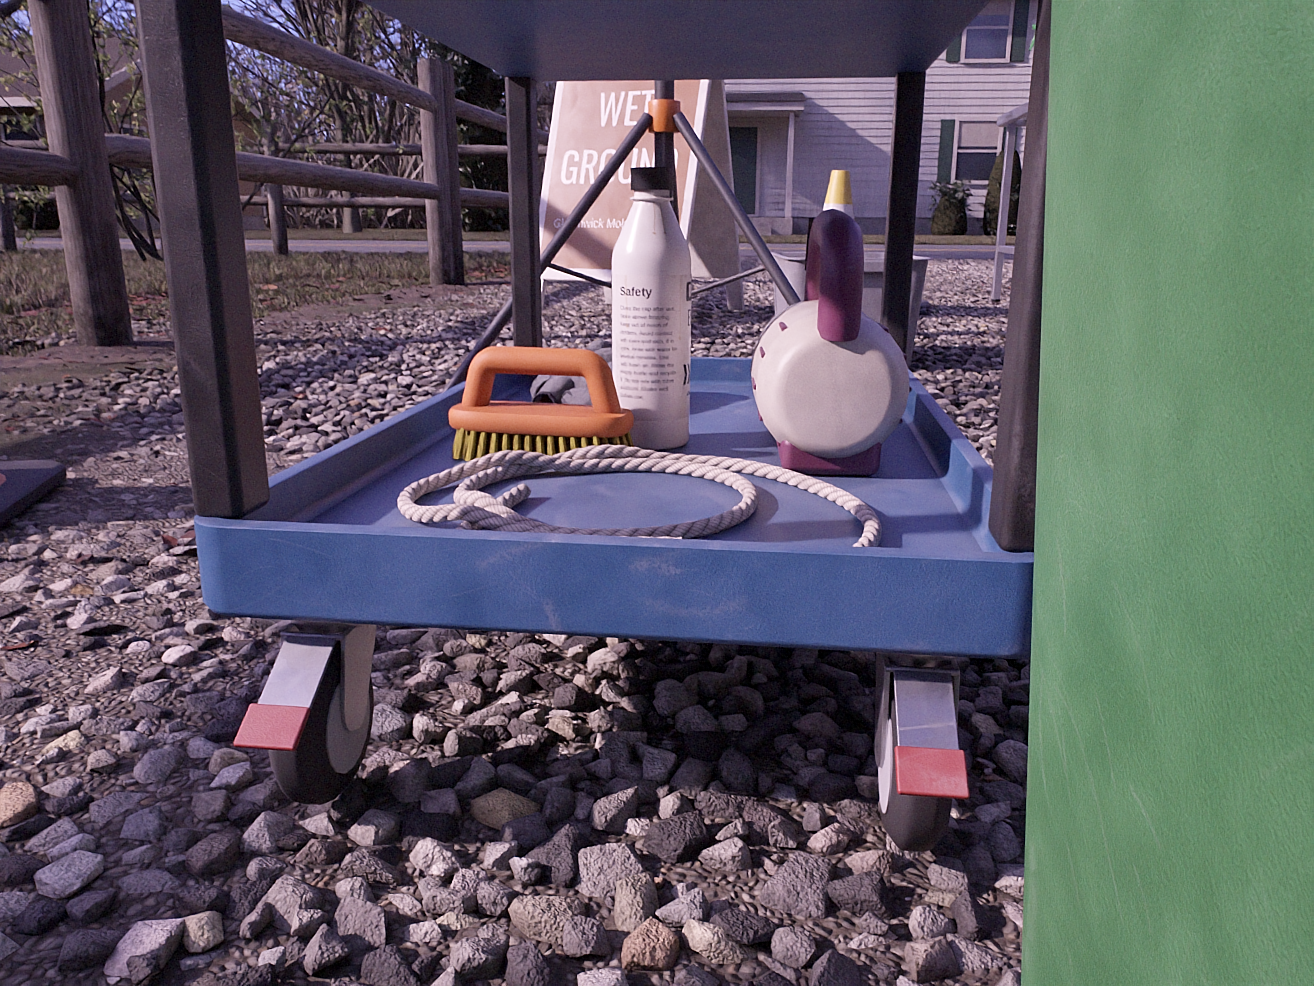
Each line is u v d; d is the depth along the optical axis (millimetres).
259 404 538
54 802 567
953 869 513
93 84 2482
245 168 3217
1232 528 136
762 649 770
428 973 453
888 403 710
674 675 743
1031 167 444
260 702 516
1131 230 166
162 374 2187
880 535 583
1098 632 187
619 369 814
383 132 8933
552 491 697
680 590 491
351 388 2015
